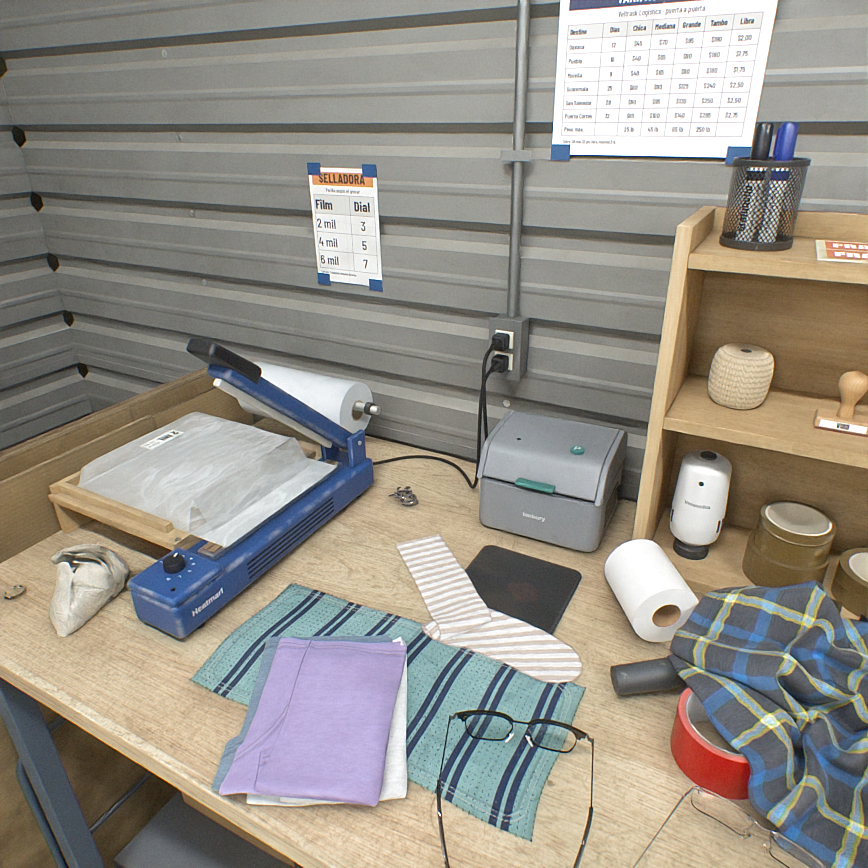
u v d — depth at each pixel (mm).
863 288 834
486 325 1189
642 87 899
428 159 1095
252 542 942
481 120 1027
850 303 847
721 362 849
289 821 635
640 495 906
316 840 618
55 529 1116
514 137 991
